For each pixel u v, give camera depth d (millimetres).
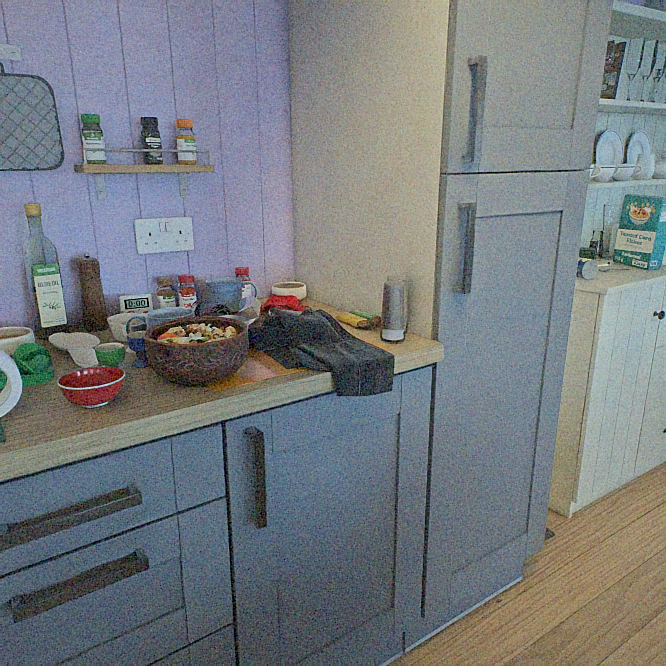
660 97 2530
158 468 928
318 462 1135
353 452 1184
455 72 1089
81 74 1258
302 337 1178
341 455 1166
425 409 1272
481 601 1719
